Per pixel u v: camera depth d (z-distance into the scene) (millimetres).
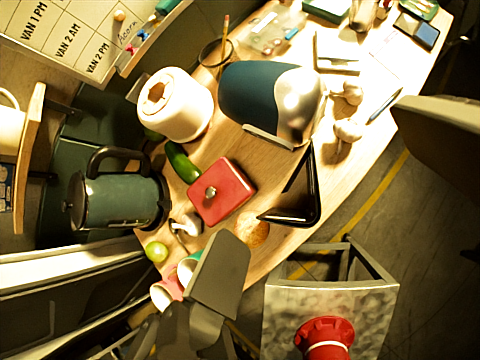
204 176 324
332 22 324
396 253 840
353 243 801
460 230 642
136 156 342
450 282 602
